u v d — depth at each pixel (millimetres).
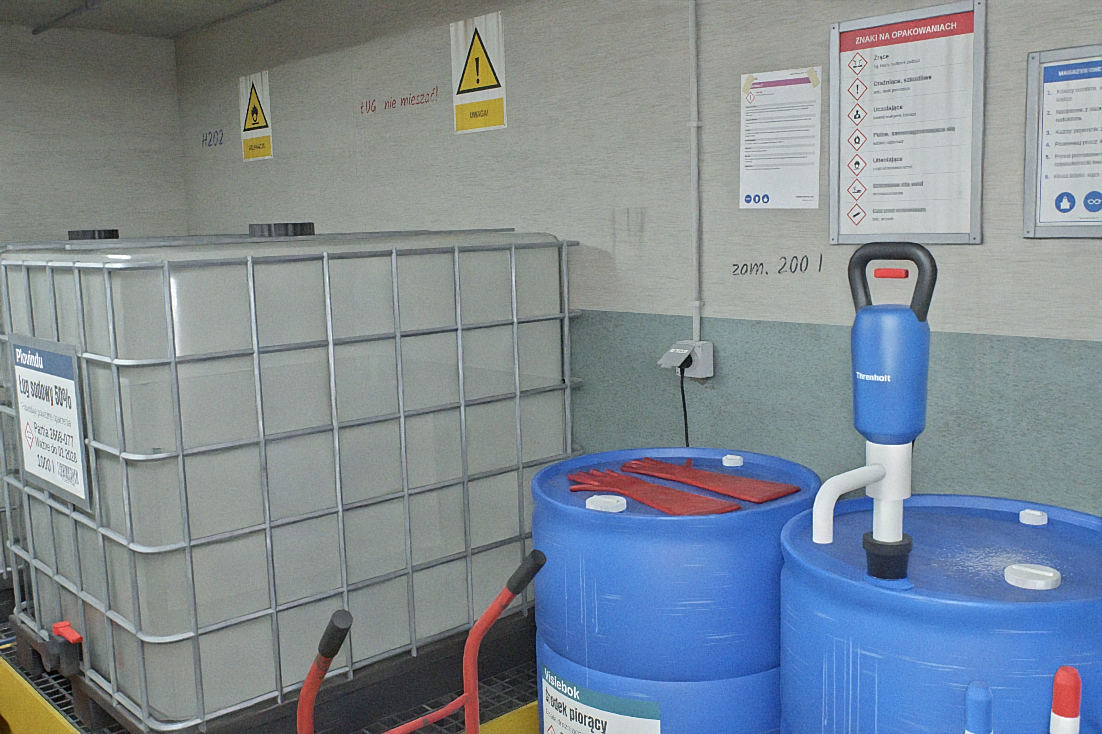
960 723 1458
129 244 2217
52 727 2518
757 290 2421
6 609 3100
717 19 2416
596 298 2806
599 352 2820
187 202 4576
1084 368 1909
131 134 4405
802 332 2344
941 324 2102
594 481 2190
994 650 1433
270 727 2224
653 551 1898
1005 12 1940
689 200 2537
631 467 2298
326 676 2298
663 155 2580
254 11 3964
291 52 3802
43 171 4183
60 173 4227
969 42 1991
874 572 1554
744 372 2474
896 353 1471
